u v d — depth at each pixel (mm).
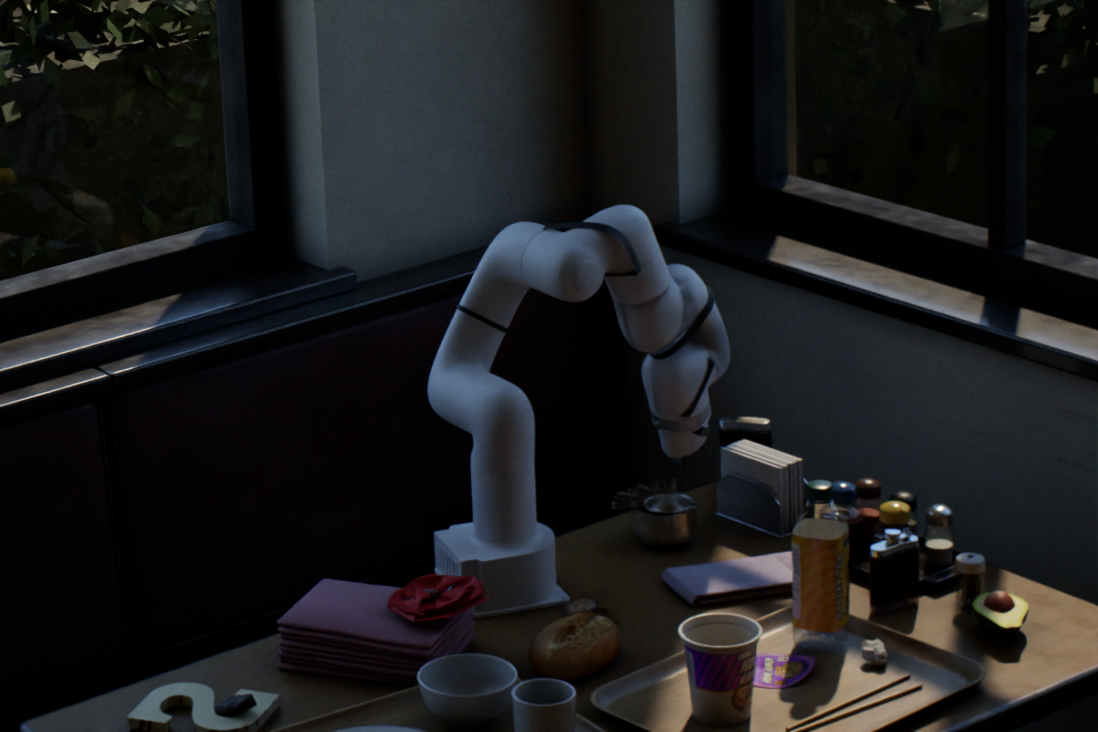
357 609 3960
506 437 4028
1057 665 3807
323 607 3971
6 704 4413
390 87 4705
